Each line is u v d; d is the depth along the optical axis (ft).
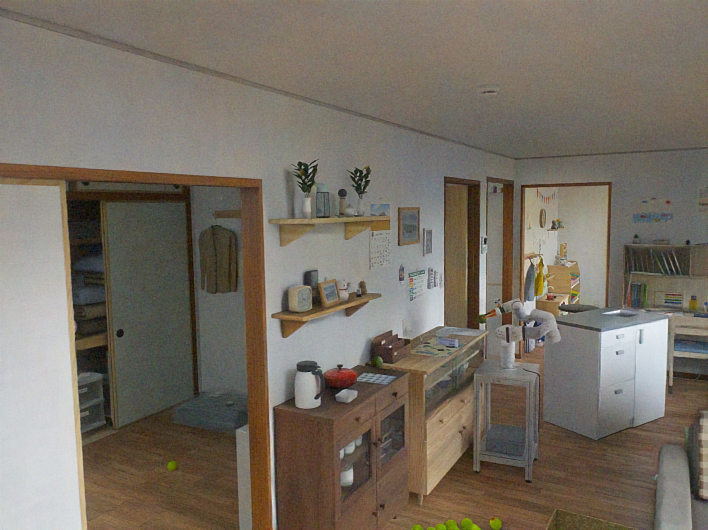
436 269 15.033
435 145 14.676
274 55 6.922
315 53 6.862
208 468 13.265
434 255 14.873
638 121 12.811
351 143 10.896
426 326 14.552
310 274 9.485
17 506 5.586
